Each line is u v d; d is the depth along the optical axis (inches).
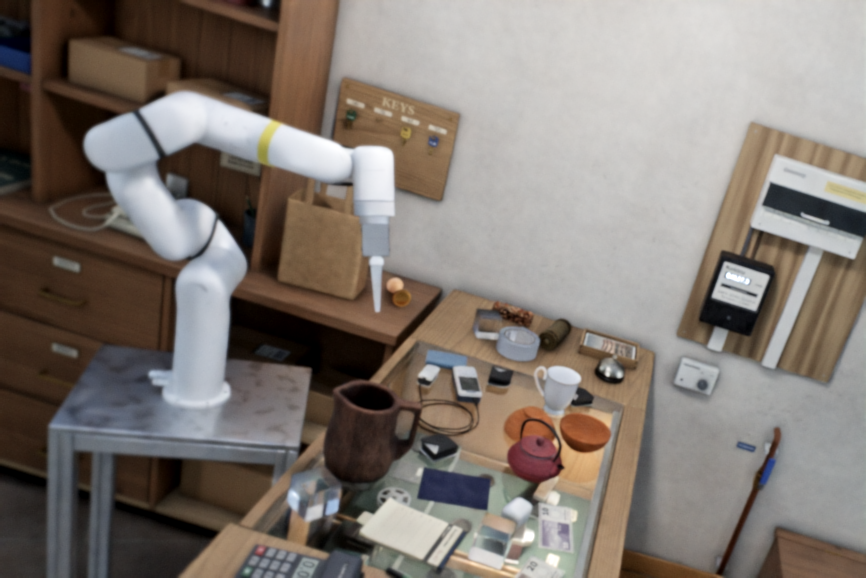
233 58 86.63
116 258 80.76
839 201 83.09
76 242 80.55
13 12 87.18
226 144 56.67
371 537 52.75
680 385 94.82
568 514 61.58
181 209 60.22
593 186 88.15
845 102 82.25
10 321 85.40
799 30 80.17
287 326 97.88
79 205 86.38
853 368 92.97
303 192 84.35
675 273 90.90
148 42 86.92
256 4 80.93
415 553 52.60
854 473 98.05
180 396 64.26
